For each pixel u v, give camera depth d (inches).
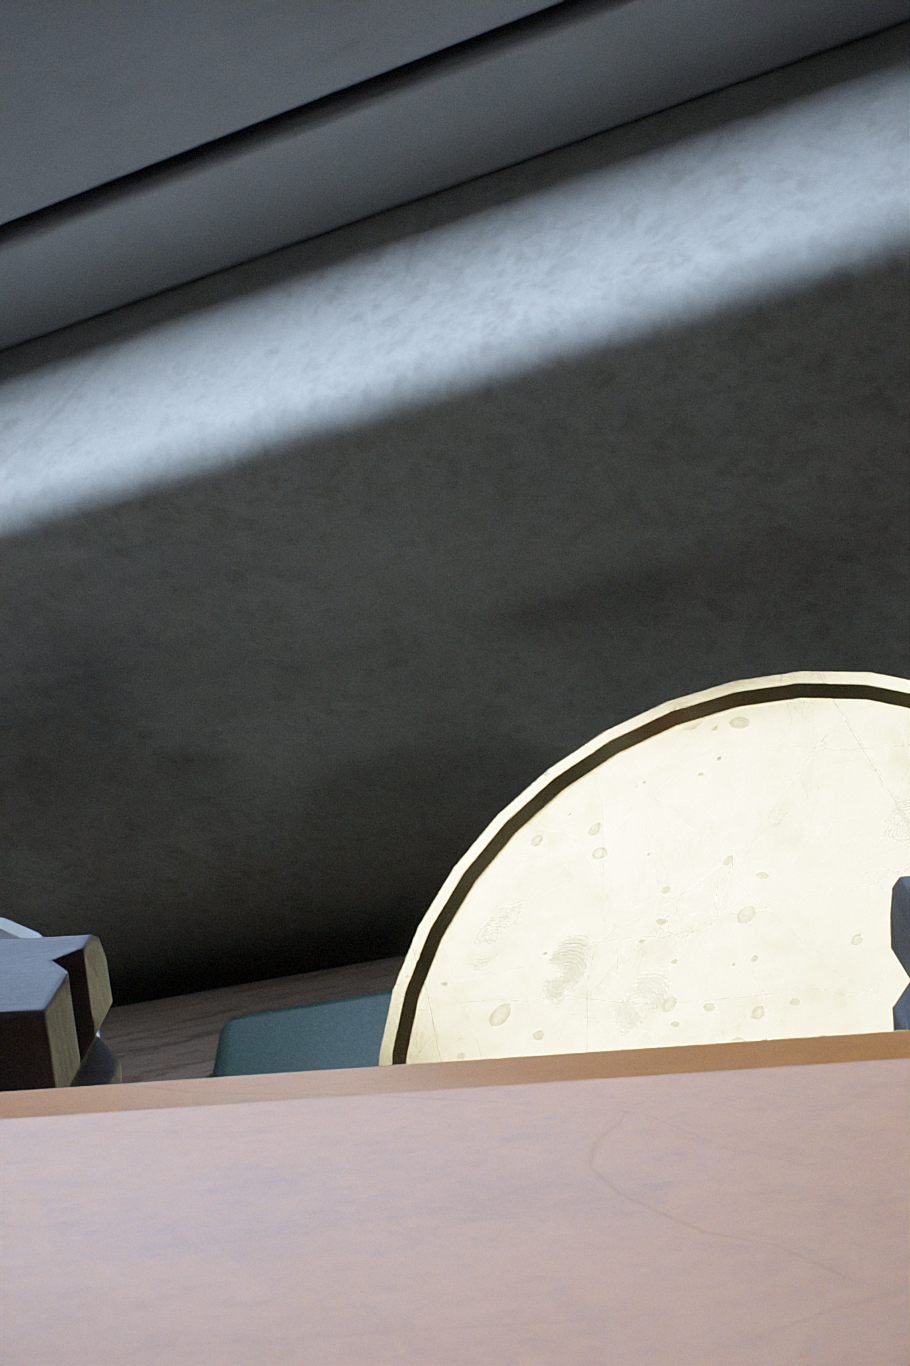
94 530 17.97
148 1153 2.77
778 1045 3.04
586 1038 14.53
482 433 16.50
